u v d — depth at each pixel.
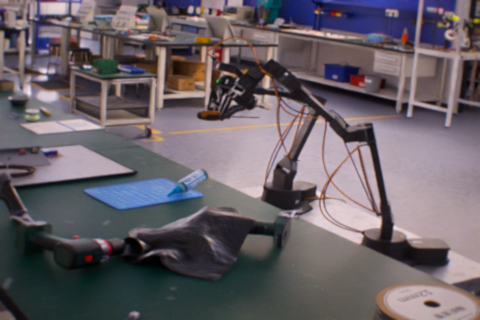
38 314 1.398
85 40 14.708
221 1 12.315
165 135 6.411
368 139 2.007
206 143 6.205
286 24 10.547
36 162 2.448
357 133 1.983
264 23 10.721
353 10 9.830
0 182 1.921
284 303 1.536
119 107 6.124
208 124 6.993
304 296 1.577
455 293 1.458
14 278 1.555
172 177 2.442
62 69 9.519
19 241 1.684
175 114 7.387
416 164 5.934
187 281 1.618
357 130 1.980
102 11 14.758
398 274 1.726
